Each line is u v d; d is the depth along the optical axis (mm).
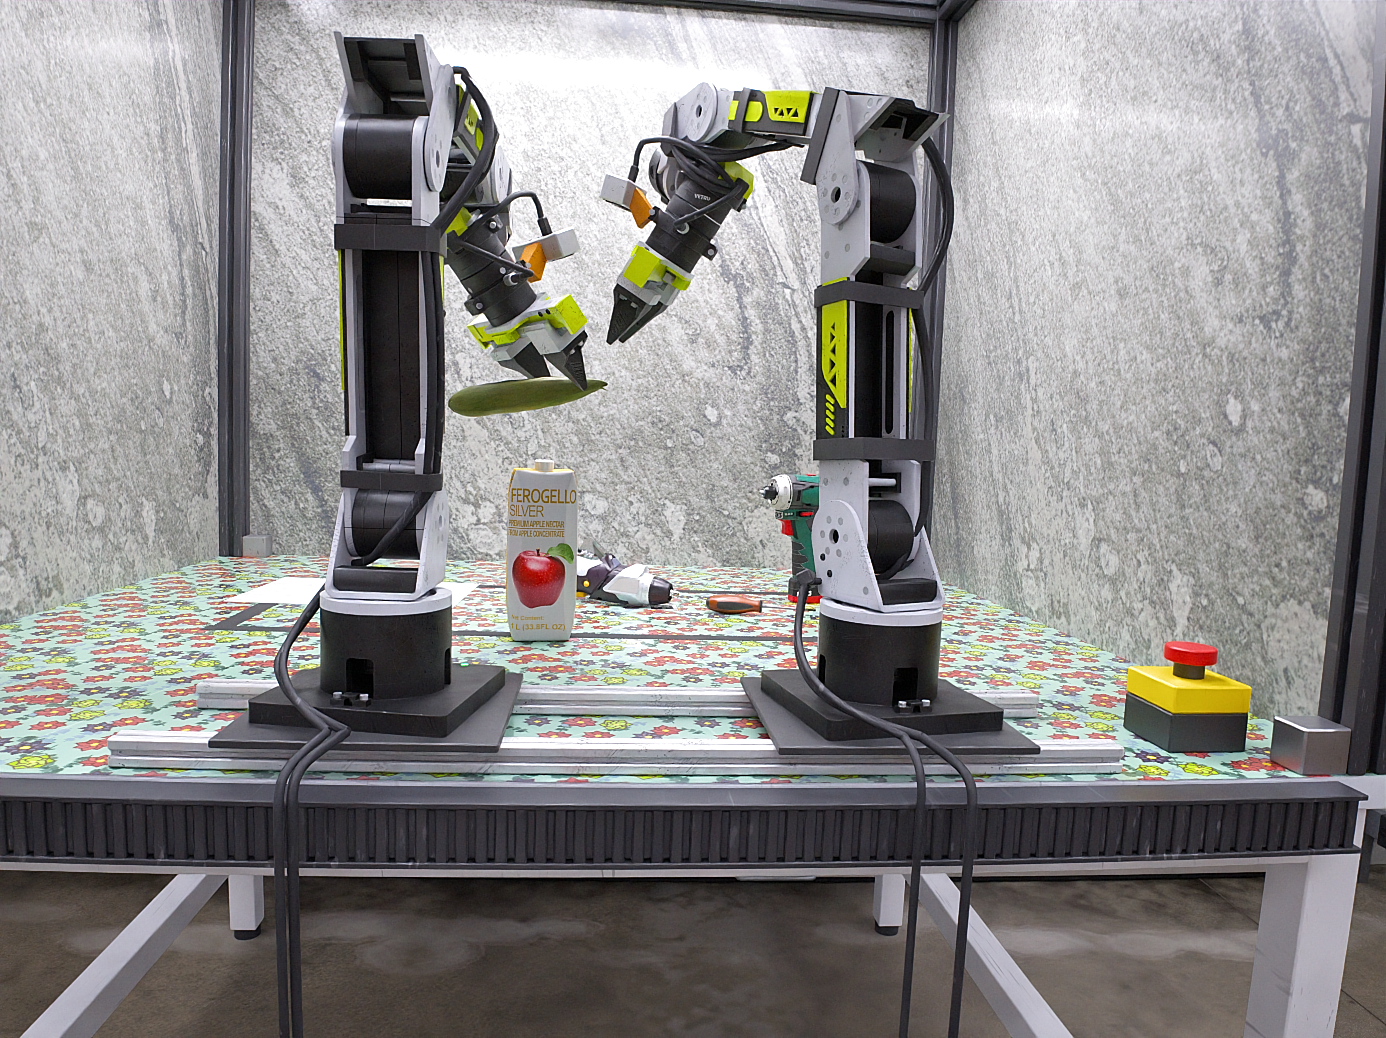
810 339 1686
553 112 1605
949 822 613
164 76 1315
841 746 627
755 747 637
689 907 1842
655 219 922
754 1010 1506
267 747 589
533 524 1008
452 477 1649
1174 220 975
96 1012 1097
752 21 1621
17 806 551
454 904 1812
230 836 569
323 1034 1390
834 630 691
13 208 987
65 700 734
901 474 727
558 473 1014
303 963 1578
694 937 1729
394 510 667
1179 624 951
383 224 625
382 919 1740
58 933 1616
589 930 1738
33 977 1479
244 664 876
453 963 1605
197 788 578
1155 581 996
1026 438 1321
